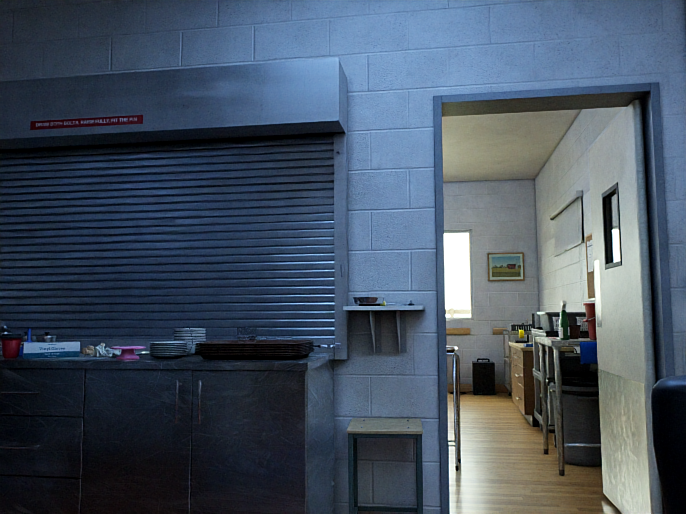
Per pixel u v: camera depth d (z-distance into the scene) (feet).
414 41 10.298
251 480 7.982
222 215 10.472
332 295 10.004
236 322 10.183
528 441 17.607
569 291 21.961
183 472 8.132
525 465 14.812
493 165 26.744
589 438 14.688
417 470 9.495
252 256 10.296
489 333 29.080
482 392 27.889
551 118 20.363
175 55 10.959
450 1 10.263
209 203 10.527
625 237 10.477
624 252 10.551
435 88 10.171
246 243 10.332
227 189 10.499
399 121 10.216
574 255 21.015
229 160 10.568
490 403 25.167
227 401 8.125
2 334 8.986
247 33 10.781
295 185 10.317
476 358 29.071
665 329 9.253
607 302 11.704
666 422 0.605
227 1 10.895
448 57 10.183
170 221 10.609
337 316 9.900
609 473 11.788
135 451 8.261
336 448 9.897
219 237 10.416
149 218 10.685
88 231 10.804
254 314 10.147
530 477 13.720
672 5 9.697
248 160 10.515
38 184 11.098
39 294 10.814
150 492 8.178
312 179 10.307
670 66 9.619
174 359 8.573
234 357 8.447
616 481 11.315
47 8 11.452
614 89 9.683
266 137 10.554
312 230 10.184
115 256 10.682
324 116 9.536
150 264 10.577
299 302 10.085
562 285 23.217
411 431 8.613
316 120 9.551
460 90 10.103
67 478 8.382
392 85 10.290
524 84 9.949
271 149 10.467
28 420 8.544
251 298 10.206
